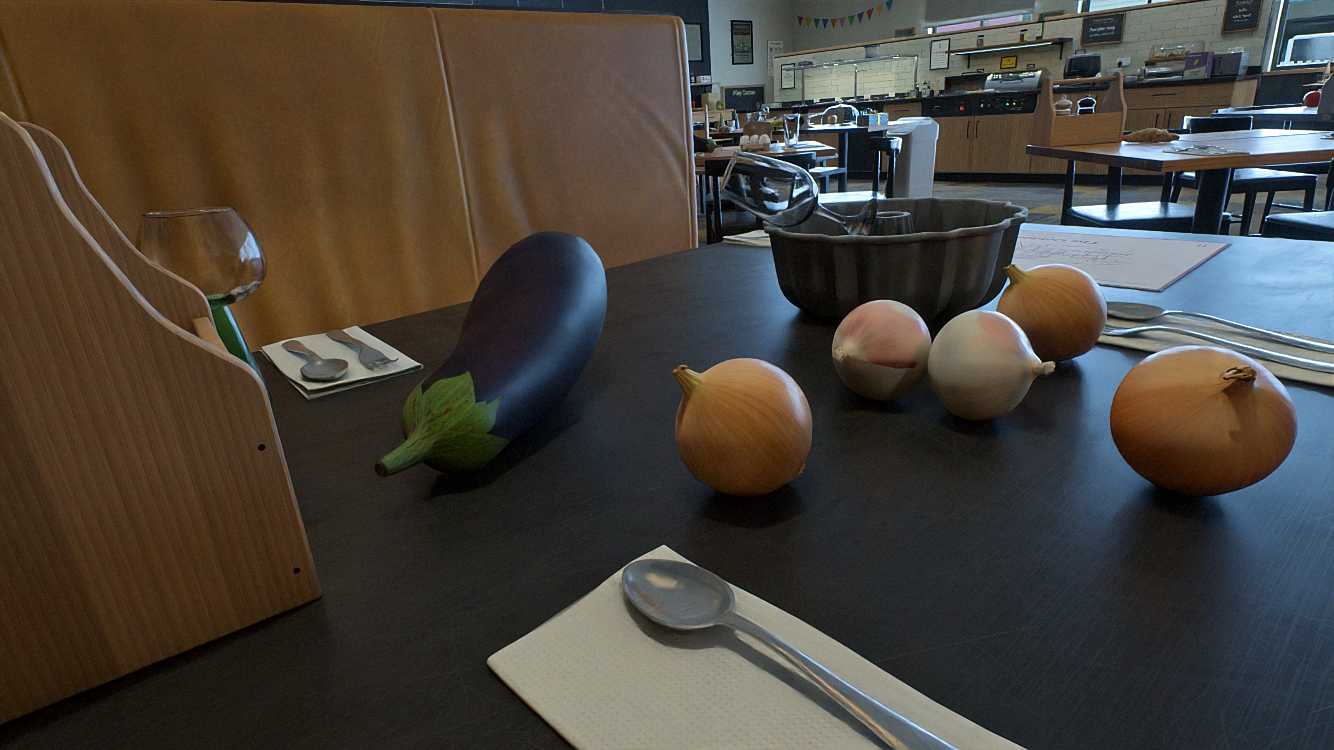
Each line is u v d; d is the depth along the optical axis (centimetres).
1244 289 74.3
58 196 26.3
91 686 30.5
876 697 26.8
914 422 49.9
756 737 25.4
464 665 30.5
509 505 43.0
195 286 50.2
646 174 165.8
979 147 767.2
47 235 26.3
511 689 28.8
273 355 74.6
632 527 39.7
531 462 48.2
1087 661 28.2
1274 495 38.3
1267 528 35.6
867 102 847.8
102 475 29.0
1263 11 629.6
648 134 163.6
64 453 28.1
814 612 32.1
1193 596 31.3
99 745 27.8
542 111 145.1
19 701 29.2
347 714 28.4
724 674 28.4
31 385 27.1
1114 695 26.6
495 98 138.1
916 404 52.7
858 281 68.1
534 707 27.7
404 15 125.2
